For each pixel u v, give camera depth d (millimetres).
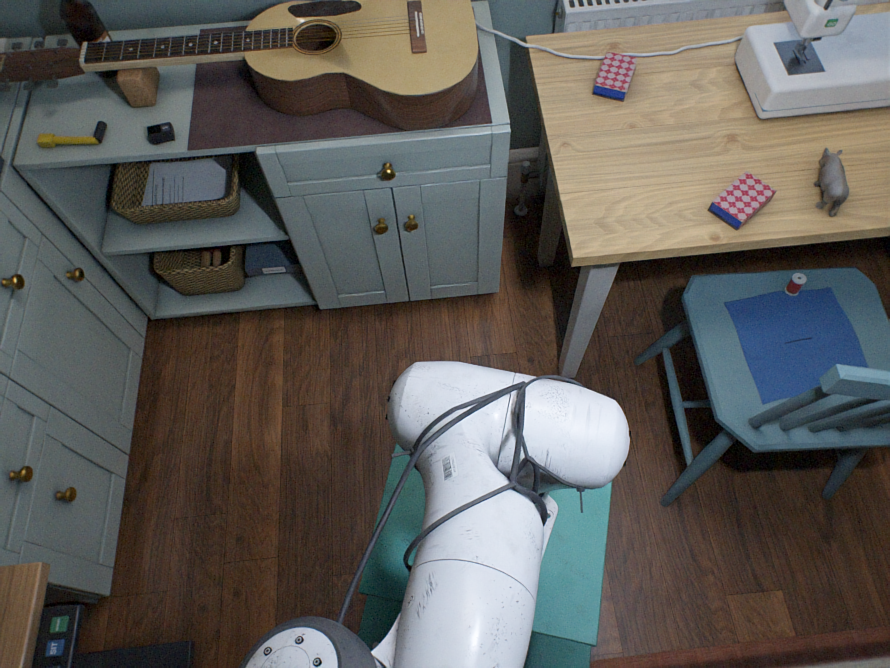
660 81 1375
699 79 1375
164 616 1619
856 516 1686
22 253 1366
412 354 1925
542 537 596
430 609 514
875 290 1462
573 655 1545
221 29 1509
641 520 1693
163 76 1448
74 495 1407
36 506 1327
